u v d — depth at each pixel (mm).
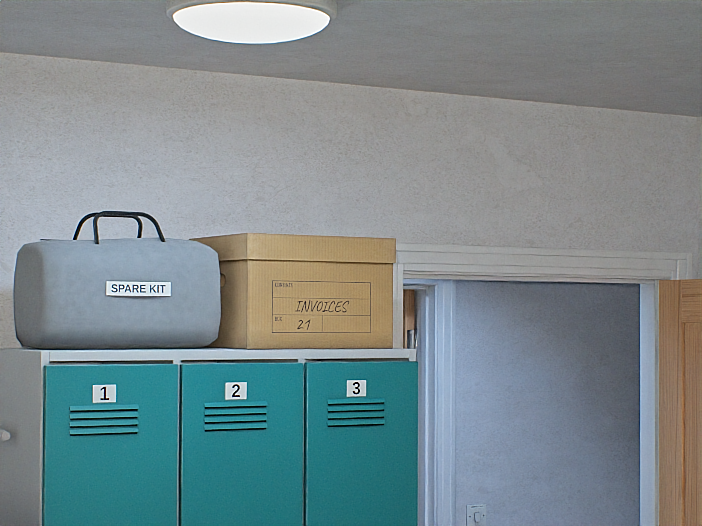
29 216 3584
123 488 3188
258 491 3344
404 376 3538
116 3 3002
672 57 3586
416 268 4100
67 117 3637
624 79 3919
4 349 3336
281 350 3402
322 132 3982
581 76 3875
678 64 3684
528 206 4306
